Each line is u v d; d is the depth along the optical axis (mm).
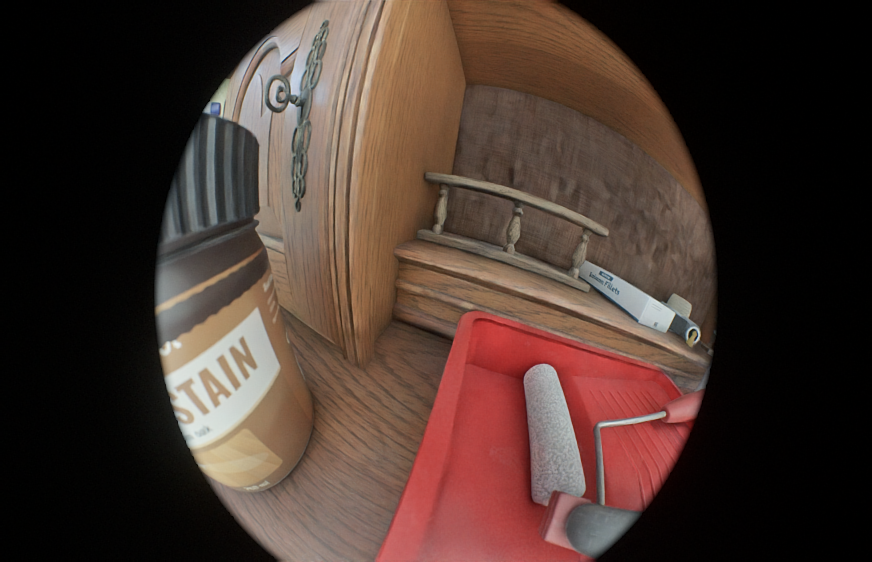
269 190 121
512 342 159
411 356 183
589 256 295
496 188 183
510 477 85
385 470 85
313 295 137
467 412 132
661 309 116
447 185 209
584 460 79
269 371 54
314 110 75
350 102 69
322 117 76
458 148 309
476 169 316
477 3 70
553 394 111
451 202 357
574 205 274
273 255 145
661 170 146
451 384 89
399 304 224
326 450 83
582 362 141
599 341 157
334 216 104
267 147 100
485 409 136
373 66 58
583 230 173
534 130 247
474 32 118
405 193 174
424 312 219
